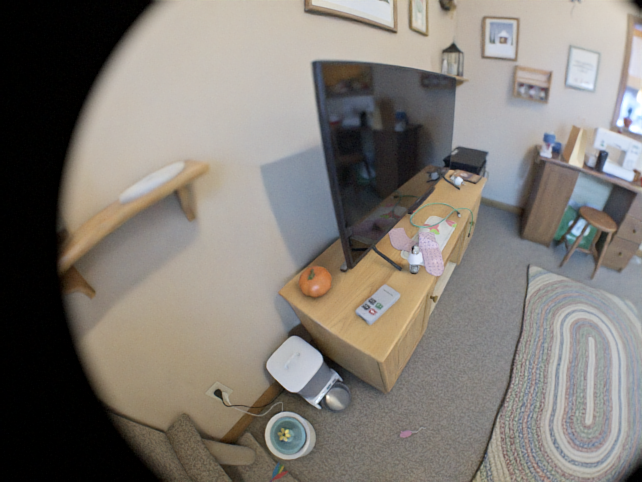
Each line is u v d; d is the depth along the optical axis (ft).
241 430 2.124
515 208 6.667
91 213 0.617
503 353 3.238
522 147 5.531
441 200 3.731
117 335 0.825
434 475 1.859
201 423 1.554
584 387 2.401
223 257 1.721
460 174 4.571
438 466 1.957
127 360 0.880
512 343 3.363
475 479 1.713
